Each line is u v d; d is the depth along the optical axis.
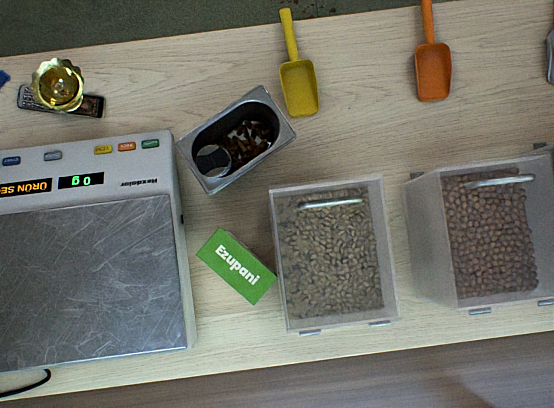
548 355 1.208
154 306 1.021
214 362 1.130
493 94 1.156
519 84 1.157
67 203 1.045
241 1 1.981
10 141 1.151
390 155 1.150
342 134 1.152
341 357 1.208
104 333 1.018
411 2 1.981
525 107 1.155
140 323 1.019
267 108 1.069
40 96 1.079
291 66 1.146
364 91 1.156
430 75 1.156
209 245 0.966
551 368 1.207
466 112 1.155
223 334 1.133
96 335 1.018
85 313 1.020
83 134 1.152
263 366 1.130
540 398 1.204
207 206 1.145
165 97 1.155
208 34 1.162
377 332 1.133
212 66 1.159
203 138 1.090
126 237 1.027
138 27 1.976
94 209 1.029
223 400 1.203
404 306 1.136
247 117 1.138
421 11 1.141
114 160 1.083
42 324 1.019
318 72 1.158
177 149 1.053
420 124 1.153
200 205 1.145
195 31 1.976
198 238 1.142
